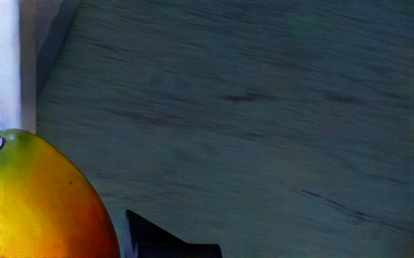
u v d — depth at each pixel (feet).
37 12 1.646
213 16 2.339
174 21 2.288
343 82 2.226
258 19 2.369
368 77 2.263
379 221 1.872
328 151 2.012
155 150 1.906
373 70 2.291
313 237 1.800
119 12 2.272
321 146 2.021
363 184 1.950
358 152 2.030
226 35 2.284
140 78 2.083
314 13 2.446
